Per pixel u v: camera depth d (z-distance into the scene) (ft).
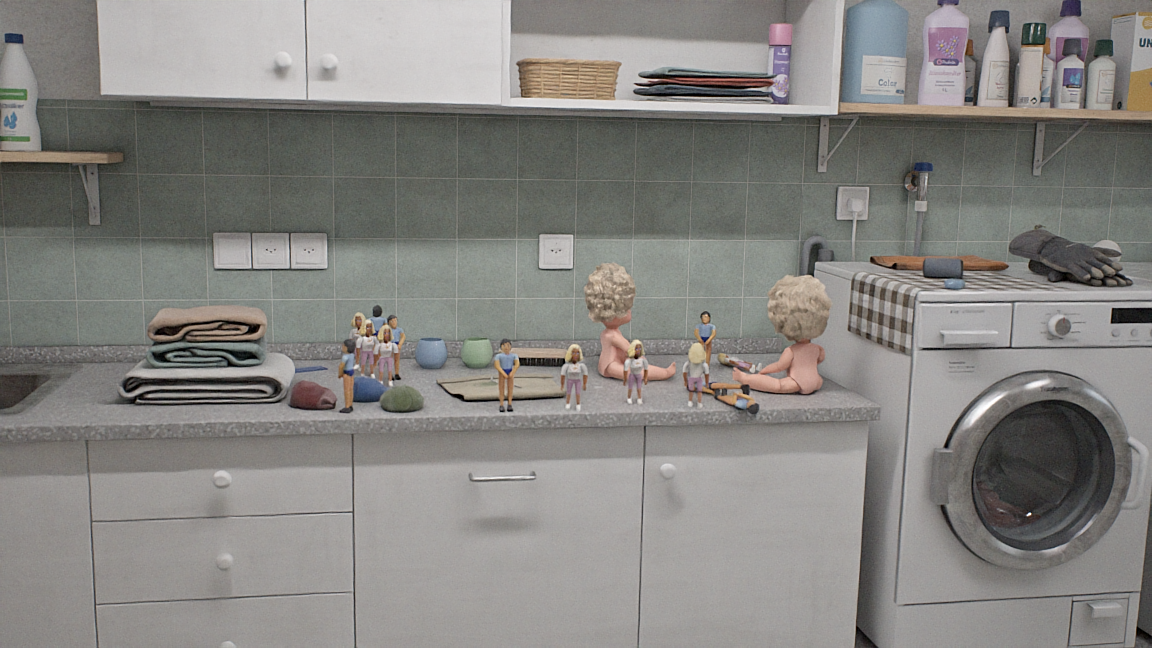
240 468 7.274
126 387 7.593
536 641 7.829
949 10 8.985
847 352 8.961
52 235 8.657
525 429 7.567
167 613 7.344
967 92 9.463
